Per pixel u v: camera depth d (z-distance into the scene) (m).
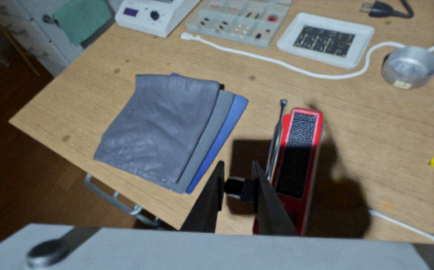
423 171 0.277
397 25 0.396
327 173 0.294
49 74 1.690
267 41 0.425
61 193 1.199
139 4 0.487
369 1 0.436
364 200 0.272
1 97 1.647
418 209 0.259
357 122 0.321
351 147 0.305
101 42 0.503
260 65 0.400
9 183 1.279
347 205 0.272
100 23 0.993
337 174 0.291
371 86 0.345
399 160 0.288
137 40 0.486
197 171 0.307
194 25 0.481
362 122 0.320
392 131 0.307
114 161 0.333
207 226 0.091
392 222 0.256
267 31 0.431
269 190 0.112
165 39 0.474
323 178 0.292
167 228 1.033
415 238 0.246
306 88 0.362
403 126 0.308
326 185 0.286
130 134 0.334
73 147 0.376
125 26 0.508
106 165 0.350
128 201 1.122
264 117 0.348
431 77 0.319
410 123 0.308
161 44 0.468
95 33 1.052
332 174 0.292
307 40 0.403
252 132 0.339
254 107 0.360
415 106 0.319
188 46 0.452
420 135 0.298
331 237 0.259
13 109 1.567
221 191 0.138
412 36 0.379
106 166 0.349
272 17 0.446
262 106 0.358
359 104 0.334
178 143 0.310
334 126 0.323
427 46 0.365
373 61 0.367
